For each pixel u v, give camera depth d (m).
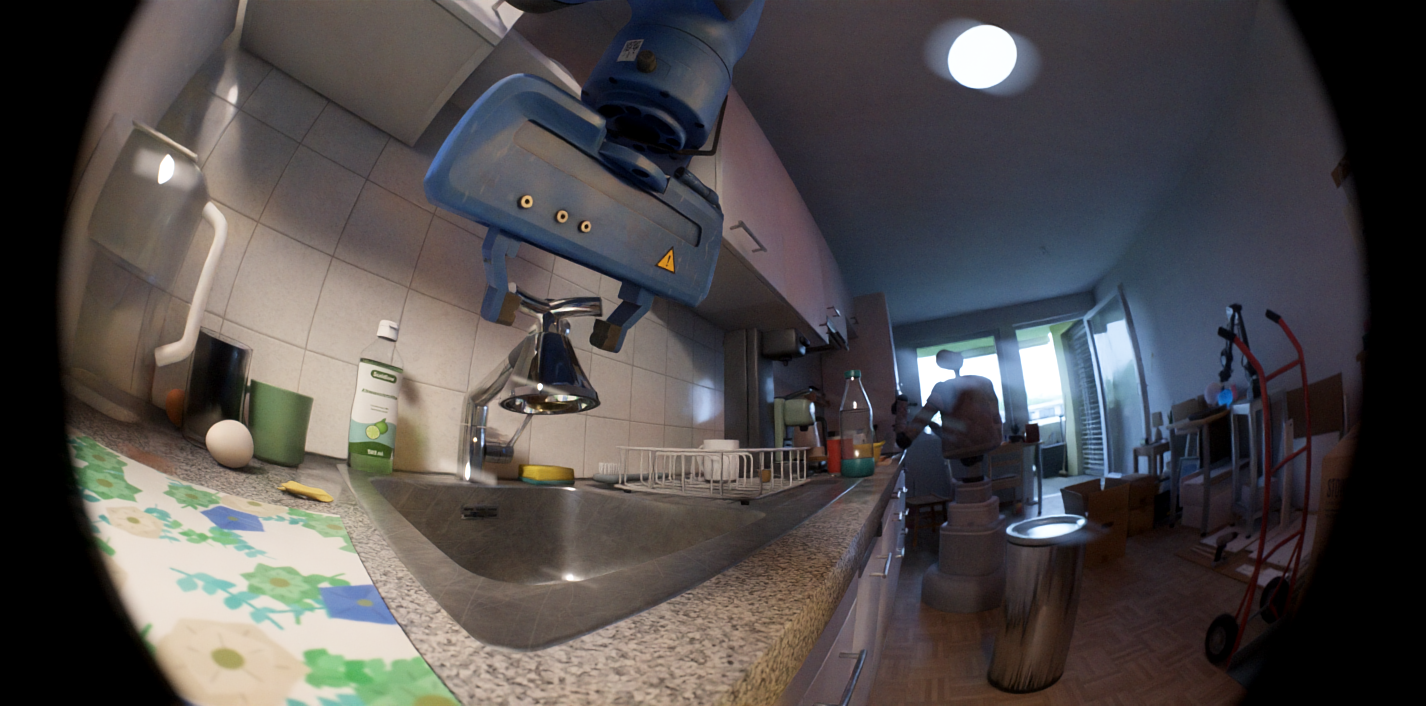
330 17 0.208
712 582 0.189
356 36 0.259
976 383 1.647
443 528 0.388
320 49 0.244
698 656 0.103
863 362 2.728
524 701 0.060
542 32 0.812
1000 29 0.902
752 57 1.286
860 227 2.464
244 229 0.232
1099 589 0.827
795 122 1.623
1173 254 1.493
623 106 0.189
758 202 1.125
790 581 0.185
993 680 0.610
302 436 0.231
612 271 0.212
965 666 0.777
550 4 0.175
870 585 0.617
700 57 0.185
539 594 0.142
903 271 3.066
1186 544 0.613
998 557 1.338
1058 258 2.593
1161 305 1.765
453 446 0.524
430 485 0.393
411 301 0.500
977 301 3.665
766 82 1.408
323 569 0.079
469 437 0.485
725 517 0.463
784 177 1.514
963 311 3.973
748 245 0.979
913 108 1.447
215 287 0.190
